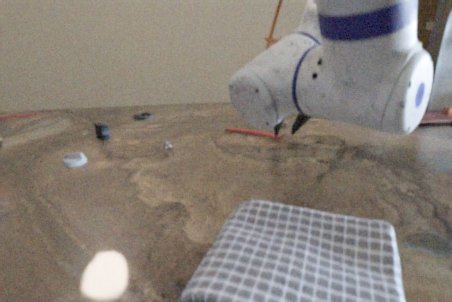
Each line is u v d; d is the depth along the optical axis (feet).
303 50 1.276
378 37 0.888
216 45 3.698
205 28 3.611
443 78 12.878
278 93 1.277
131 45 3.541
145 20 3.474
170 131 2.703
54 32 3.354
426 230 1.260
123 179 1.764
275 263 0.785
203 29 3.611
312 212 0.983
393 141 2.399
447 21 12.021
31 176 1.803
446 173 1.806
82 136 2.575
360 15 0.863
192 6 3.505
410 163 1.964
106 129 2.461
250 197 1.549
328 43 1.008
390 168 1.890
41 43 3.369
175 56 3.664
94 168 1.920
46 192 1.610
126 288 0.978
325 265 0.798
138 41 3.539
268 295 0.688
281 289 0.705
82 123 2.989
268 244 0.862
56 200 1.528
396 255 0.826
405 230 1.264
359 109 1.060
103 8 3.357
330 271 0.778
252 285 0.712
